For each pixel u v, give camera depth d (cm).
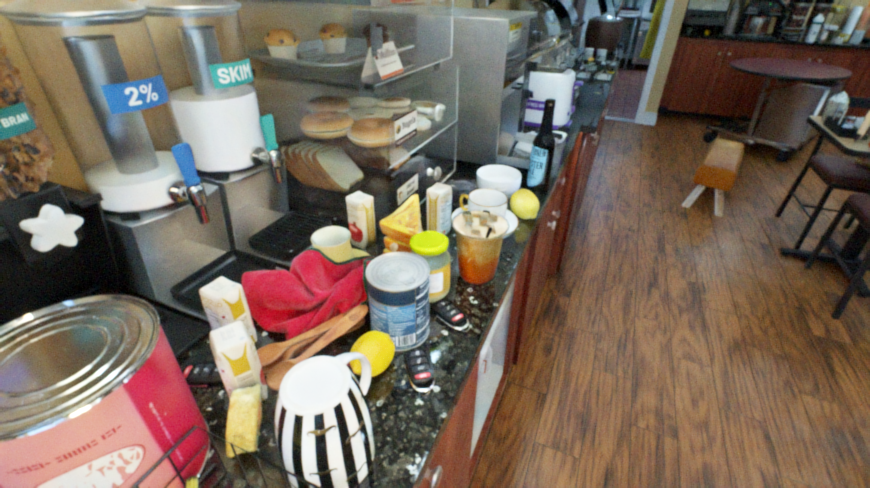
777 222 278.8
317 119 83.3
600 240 253.4
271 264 72.7
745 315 199.1
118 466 35.4
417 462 46.0
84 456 33.0
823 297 212.3
